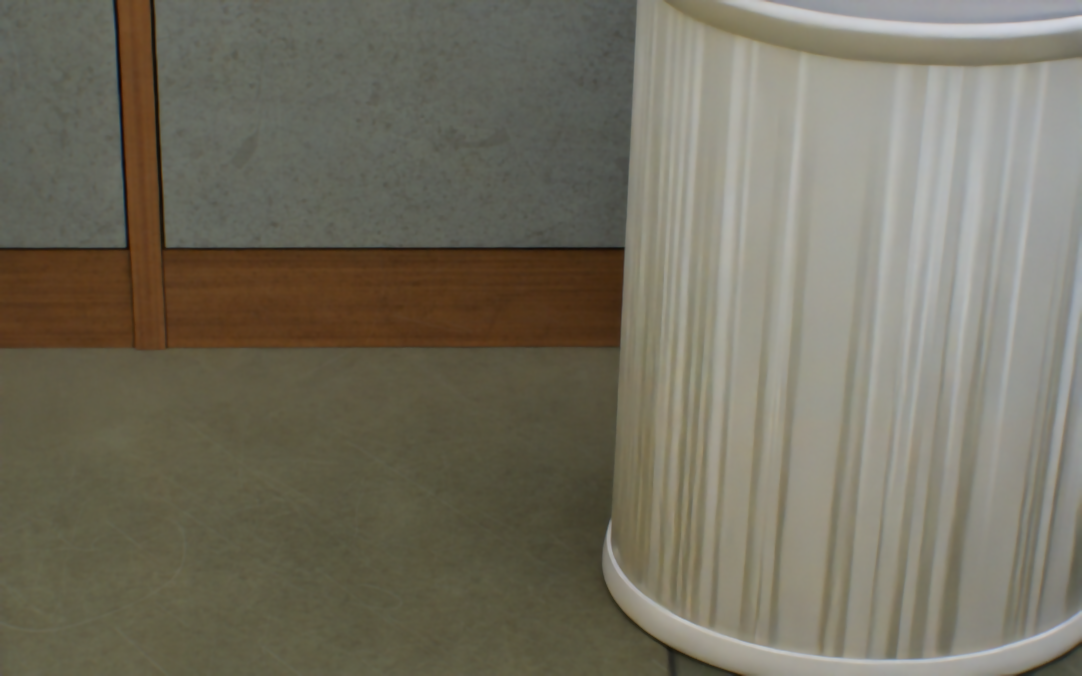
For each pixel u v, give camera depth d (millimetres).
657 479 1542
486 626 1594
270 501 1688
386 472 1716
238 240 1783
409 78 1731
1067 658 1584
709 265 1453
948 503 1494
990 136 1383
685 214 1451
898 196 1398
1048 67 1370
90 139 1742
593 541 1663
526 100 1743
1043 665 1578
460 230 1787
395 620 1596
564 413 1774
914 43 1350
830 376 1455
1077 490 1526
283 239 1784
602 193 1778
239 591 1615
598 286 1816
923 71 1363
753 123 1401
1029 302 1440
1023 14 1361
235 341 1824
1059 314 1451
